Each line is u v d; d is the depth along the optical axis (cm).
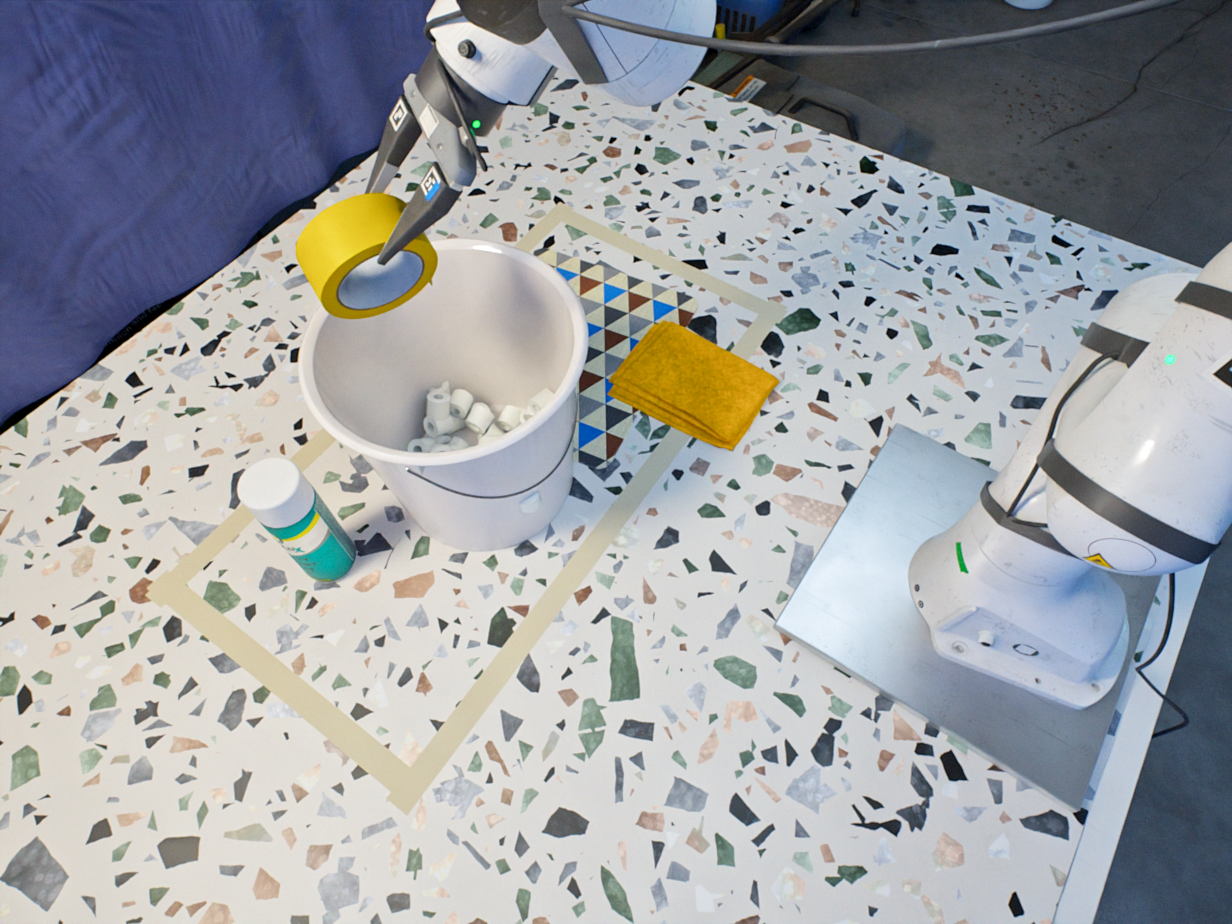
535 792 76.7
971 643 81.1
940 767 77.1
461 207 122.7
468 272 82.8
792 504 93.1
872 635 82.8
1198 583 87.0
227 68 104.7
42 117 88.8
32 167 91.2
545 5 37.9
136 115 96.5
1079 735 77.0
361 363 83.1
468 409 96.0
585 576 88.7
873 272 113.1
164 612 87.7
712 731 79.4
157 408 102.9
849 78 262.6
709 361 103.2
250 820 76.1
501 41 50.9
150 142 99.3
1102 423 51.5
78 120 91.7
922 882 71.9
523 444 71.6
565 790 76.7
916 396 101.1
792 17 233.0
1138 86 255.5
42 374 102.4
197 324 110.7
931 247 115.5
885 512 90.5
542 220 120.6
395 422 92.4
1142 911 134.0
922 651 81.8
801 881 72.2
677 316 109.2
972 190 121.8
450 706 81.3
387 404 89.8
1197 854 138.4
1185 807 142.3
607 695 81.5
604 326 108.5
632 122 133.1
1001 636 77.8
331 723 80.7
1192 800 142.9
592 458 96.9
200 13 98.5
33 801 77.6
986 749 76.5
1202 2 279.6
